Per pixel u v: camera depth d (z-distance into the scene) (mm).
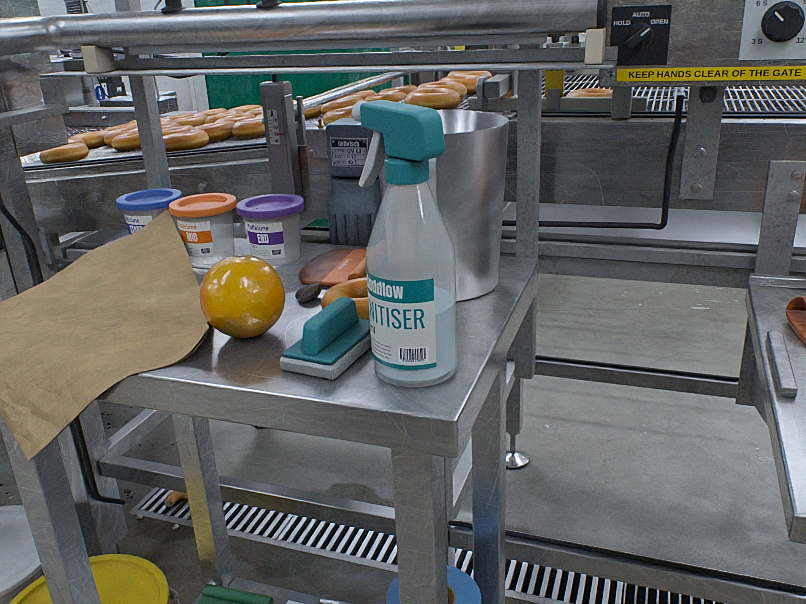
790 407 628
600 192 986
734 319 2786
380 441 634
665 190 946
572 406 2271
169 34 949
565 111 1015
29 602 1281
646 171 956
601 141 960
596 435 2119
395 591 1012
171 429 2262
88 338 778
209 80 3353
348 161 1023
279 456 2101
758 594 1147
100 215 1291
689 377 1761
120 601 1271
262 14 898
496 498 1019
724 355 2526
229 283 717
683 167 933
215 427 2260
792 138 885
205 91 4947
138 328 796
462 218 782
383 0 852
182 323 803
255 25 903
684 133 923
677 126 876
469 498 1886
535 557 1266
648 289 3096
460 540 1308
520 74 870
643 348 2604
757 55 780
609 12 813
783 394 643
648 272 1024
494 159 776
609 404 2271
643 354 2562
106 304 867
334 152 1025
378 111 597
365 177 641
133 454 2146
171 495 1914
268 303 729
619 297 3033
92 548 1517
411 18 837
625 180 969
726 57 792
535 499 1869
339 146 1019
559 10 782
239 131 1346
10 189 1226
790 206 909
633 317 2847
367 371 684
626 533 1738
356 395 644
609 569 1224
